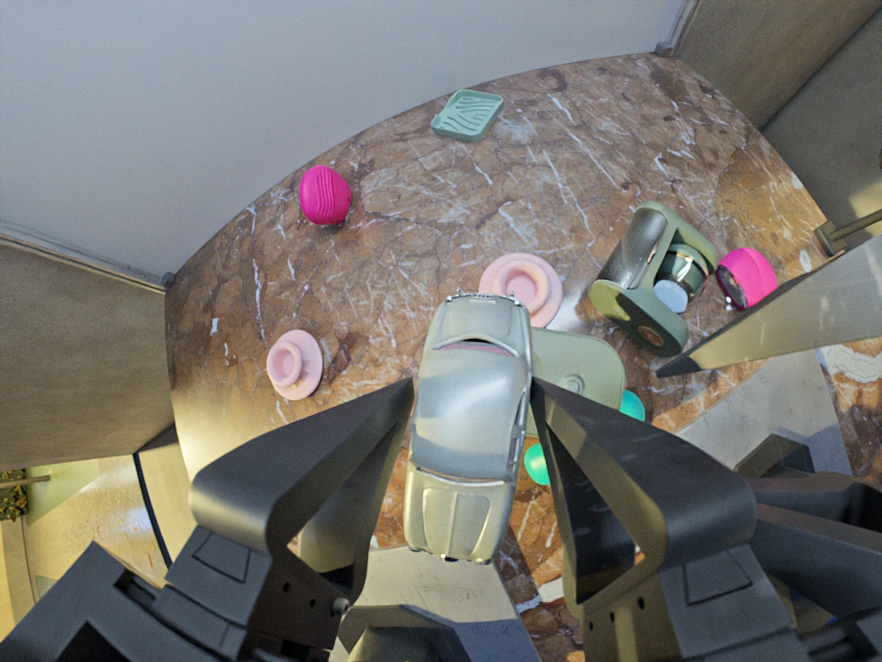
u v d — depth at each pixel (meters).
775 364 0.238
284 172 0.469
